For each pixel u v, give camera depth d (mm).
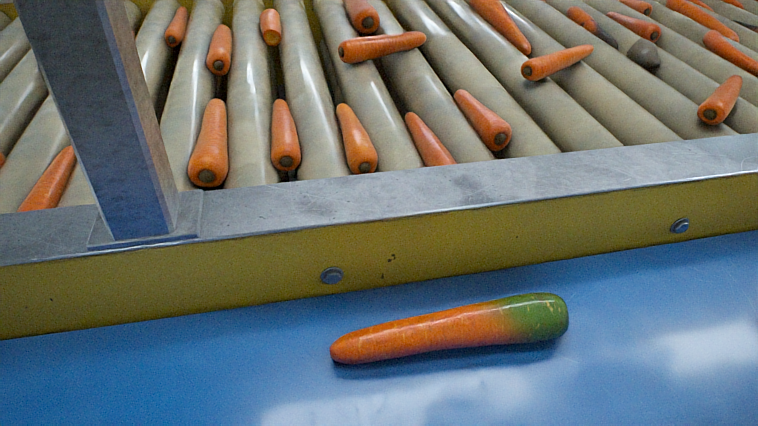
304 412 304
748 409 307
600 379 324
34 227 331
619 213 398
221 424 297
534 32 789
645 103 642
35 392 310
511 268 402
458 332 324
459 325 325
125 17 265
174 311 364
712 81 658
